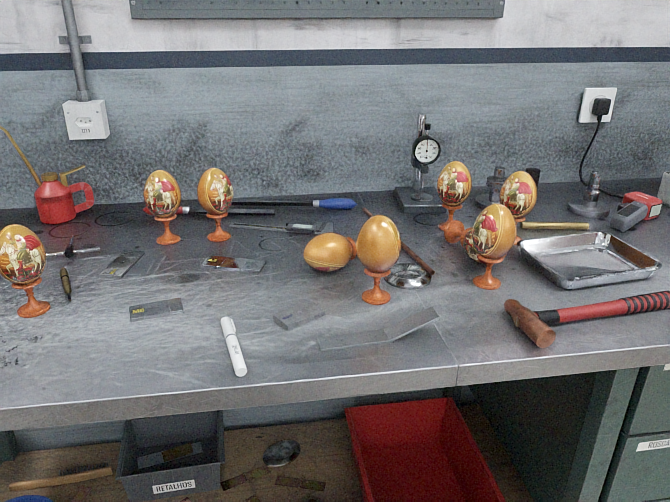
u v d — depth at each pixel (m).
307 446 1.535
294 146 1.294
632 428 0.907
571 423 1.052
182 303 0.880
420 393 1.686
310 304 0.863
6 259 0.782
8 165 1.213
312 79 1.234
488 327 0.823
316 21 1.184
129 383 0.703
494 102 1.323
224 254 1.041
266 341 0.788
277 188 1.332
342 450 1.522
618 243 1.041
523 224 1.152
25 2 1.085
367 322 0.834
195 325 0.824
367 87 1.261
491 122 1.344
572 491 0.989
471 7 1.203
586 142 1.406
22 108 1.167
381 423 1.496
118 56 1.153
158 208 1.033
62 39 1.118
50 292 0.909
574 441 1.045
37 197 1.143
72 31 1.098
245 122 1.253
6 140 1.190
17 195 1.244
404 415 1.498
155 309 0.852
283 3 1.142
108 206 1.264
